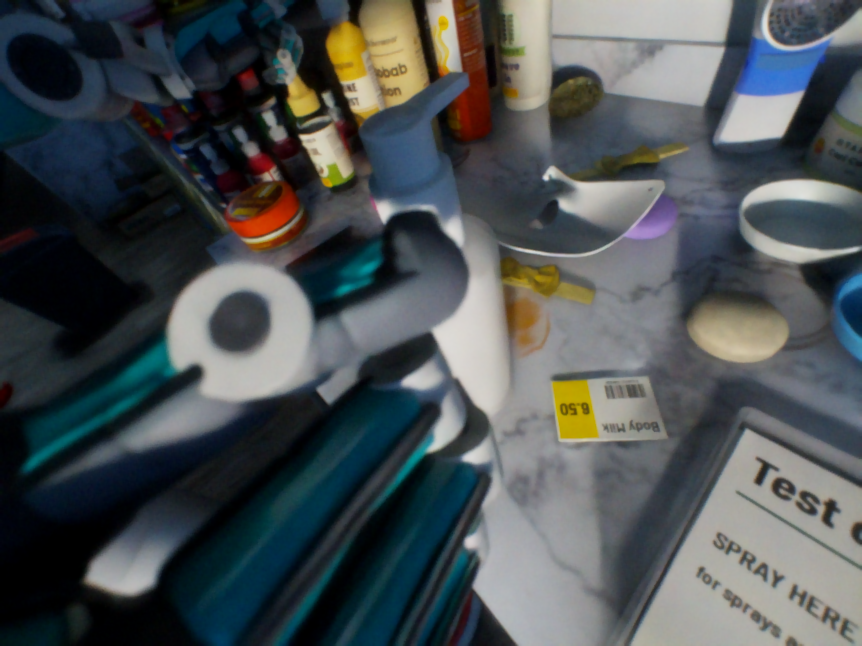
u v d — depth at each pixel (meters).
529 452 0.236
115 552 0.245
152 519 0.279
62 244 1.727
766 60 0.306
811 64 0.300
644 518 0.201
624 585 0.186
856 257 0.269
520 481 0.226
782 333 0.229
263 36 0.287
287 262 0.423
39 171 2.371
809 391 0.221
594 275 0.312
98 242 2.639
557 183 0.390
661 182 0.295
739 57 0.379
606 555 0.195
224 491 1.240
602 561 0.194
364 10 0.345
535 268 0.318
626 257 0.316
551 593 0.190
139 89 0.252
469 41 0.406
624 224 0.308
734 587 0.169
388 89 0.392
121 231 2.667
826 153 0.306
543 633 0.182
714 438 0.217
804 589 0.164
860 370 0.222
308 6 0.468
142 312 1.985
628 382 0.247
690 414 0.228
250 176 0.642
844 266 0.266
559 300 0.304
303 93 0.403
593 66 0.490
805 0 0.268
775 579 0.168
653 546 0.193
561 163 0.423
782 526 0.178
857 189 0.298
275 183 0.447
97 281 1.910
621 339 0.270
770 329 0.231
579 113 0.465
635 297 0.290
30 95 0.234
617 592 0.185
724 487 0.193
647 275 0.300
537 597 0.191
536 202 0.372
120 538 0.249
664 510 0.201
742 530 0.181
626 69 0.464
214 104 0.605
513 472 0.230
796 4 0.271
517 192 0.393
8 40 0.221
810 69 0.303
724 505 0.188
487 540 0.056
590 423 0.236
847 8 0.264
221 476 1.277
